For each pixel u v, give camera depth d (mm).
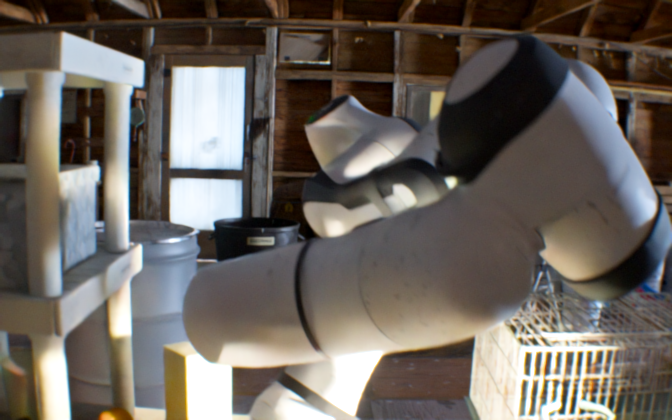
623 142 481
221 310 643
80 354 2757
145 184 6791
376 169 746
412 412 3298
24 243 858
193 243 2941
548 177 460
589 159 456
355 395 727
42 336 807
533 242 490
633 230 476
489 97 453
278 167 6868
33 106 779
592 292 511
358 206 773
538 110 446
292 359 655
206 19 6601
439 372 3858
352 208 783
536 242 490
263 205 6819
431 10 6578
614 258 484
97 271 966
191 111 6728
